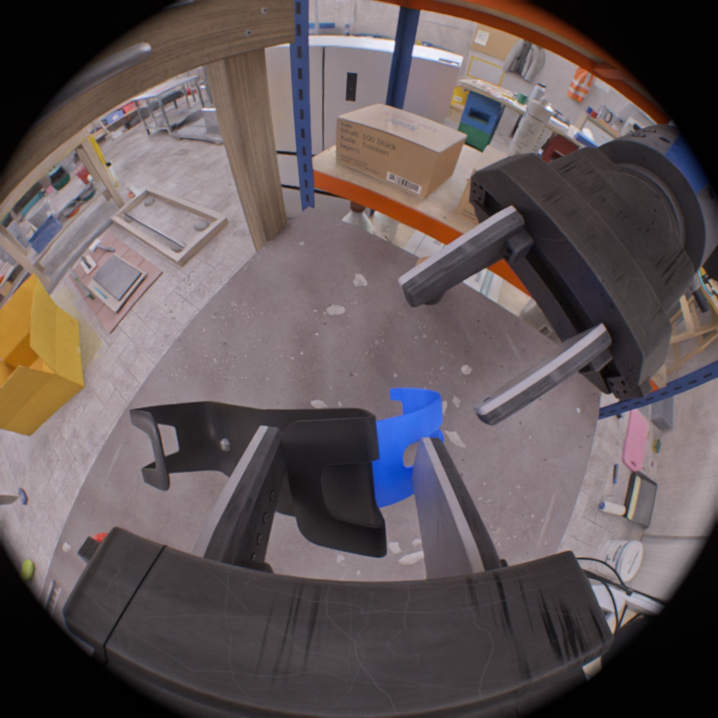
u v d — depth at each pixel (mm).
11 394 629
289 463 84
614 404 478
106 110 93
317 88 747
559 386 360
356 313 381
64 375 907
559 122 1167
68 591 173
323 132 953
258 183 324
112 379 1090
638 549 698
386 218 757
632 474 1021
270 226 409
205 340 353
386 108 397
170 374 331
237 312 371
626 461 1049
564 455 319
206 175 1732
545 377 83
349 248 427
